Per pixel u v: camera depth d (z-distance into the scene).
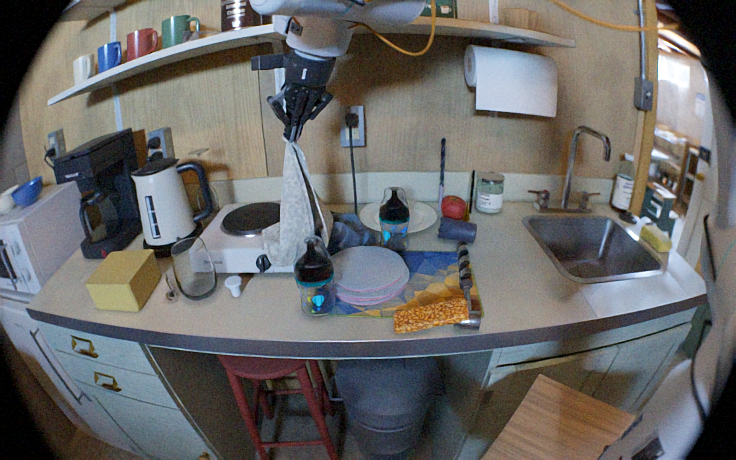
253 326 0.570
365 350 0.552
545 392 0.490
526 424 0.442
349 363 1.035
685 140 3.013
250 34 0.587
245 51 0.806
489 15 0.758
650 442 0.170
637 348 0.622
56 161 0.620
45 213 0.686
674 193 3.386
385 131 0.932
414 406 0.893
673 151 3.517
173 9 0.712
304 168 0.649
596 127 0.901
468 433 0.735
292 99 0.531
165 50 0.582
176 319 0.576
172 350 0.718
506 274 0.684
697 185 1.465
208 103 0.873
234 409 1.044
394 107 0.899
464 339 0.544
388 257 0.700
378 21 0.375
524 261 0.723
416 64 0.839
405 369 0.992
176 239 0.773
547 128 0.915
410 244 0.802
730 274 0.129
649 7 0.636
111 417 0.797
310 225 0.671
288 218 0.643
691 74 2.786
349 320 0.585
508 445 0.414
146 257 0.638
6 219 0.596
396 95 0.882
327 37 0.438
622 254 0.849
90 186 0.705
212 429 0.850
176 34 0.638
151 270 0.652
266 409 1.276
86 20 0.659
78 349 0.619
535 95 0.748
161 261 0.757
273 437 1.244
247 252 0.680
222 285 0.674
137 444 0.891
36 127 0.820
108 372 0.651
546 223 0.916
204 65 0.815
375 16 0.357
